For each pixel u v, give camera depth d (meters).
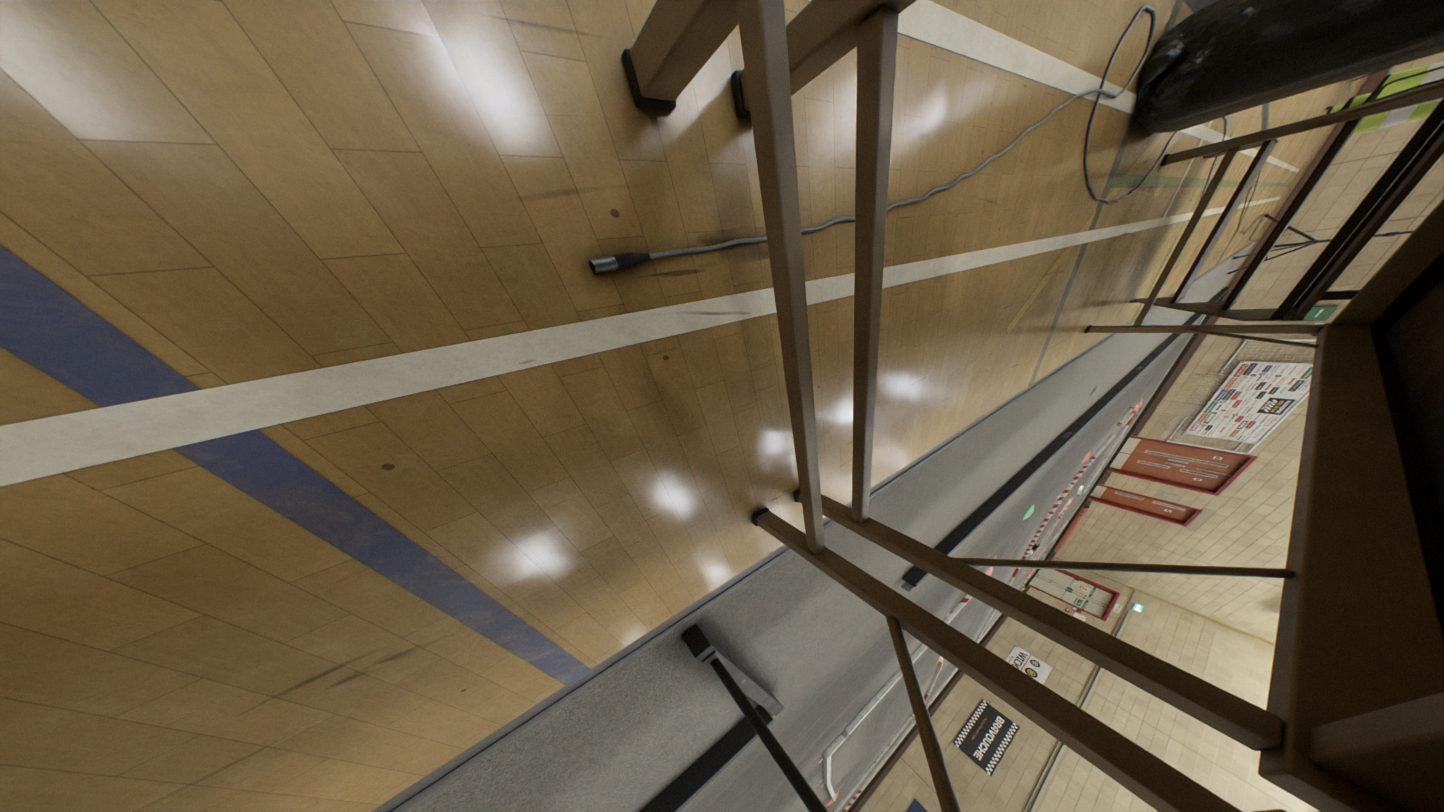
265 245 0.253
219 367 0.264
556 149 0.322
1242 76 0.854
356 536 0.358
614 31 0.311
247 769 0.392
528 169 0.317
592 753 0.780
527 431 0.412
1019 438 1.932
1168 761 8.080
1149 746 8.359
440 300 0.320
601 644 0.649
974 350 1.072
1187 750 8.197
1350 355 1.011
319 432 0.310
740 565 0.815
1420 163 1.100
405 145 0.270
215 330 0.256
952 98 0.579
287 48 0.226
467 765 0.576
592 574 0.564
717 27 0.259
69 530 0.256
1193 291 3.856
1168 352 5.470
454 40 0.263
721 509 0.686
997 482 2.093
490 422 0.386
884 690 2.889
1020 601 0.481
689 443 0.566
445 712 0.513
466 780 0.590
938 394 1.056
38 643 0.270
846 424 0.822
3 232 0.200
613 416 0.468
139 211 0.220
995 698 9.717
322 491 0.328
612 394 0.454
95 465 0.251
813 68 0.331
